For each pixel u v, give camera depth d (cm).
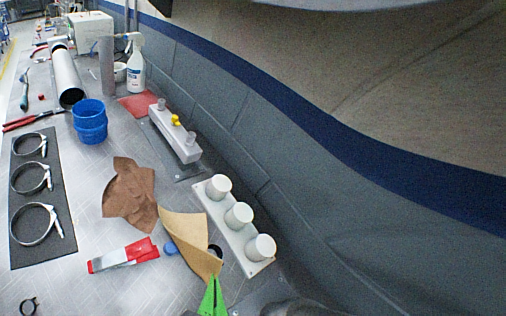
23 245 42.1
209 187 49.1
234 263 40.0
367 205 26.8
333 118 28.4
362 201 27.2
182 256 41.8
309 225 37.6
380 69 22.6
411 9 20.5
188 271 39.5
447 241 22.6
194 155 51.2
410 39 20.8
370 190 26.1
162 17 72.2
